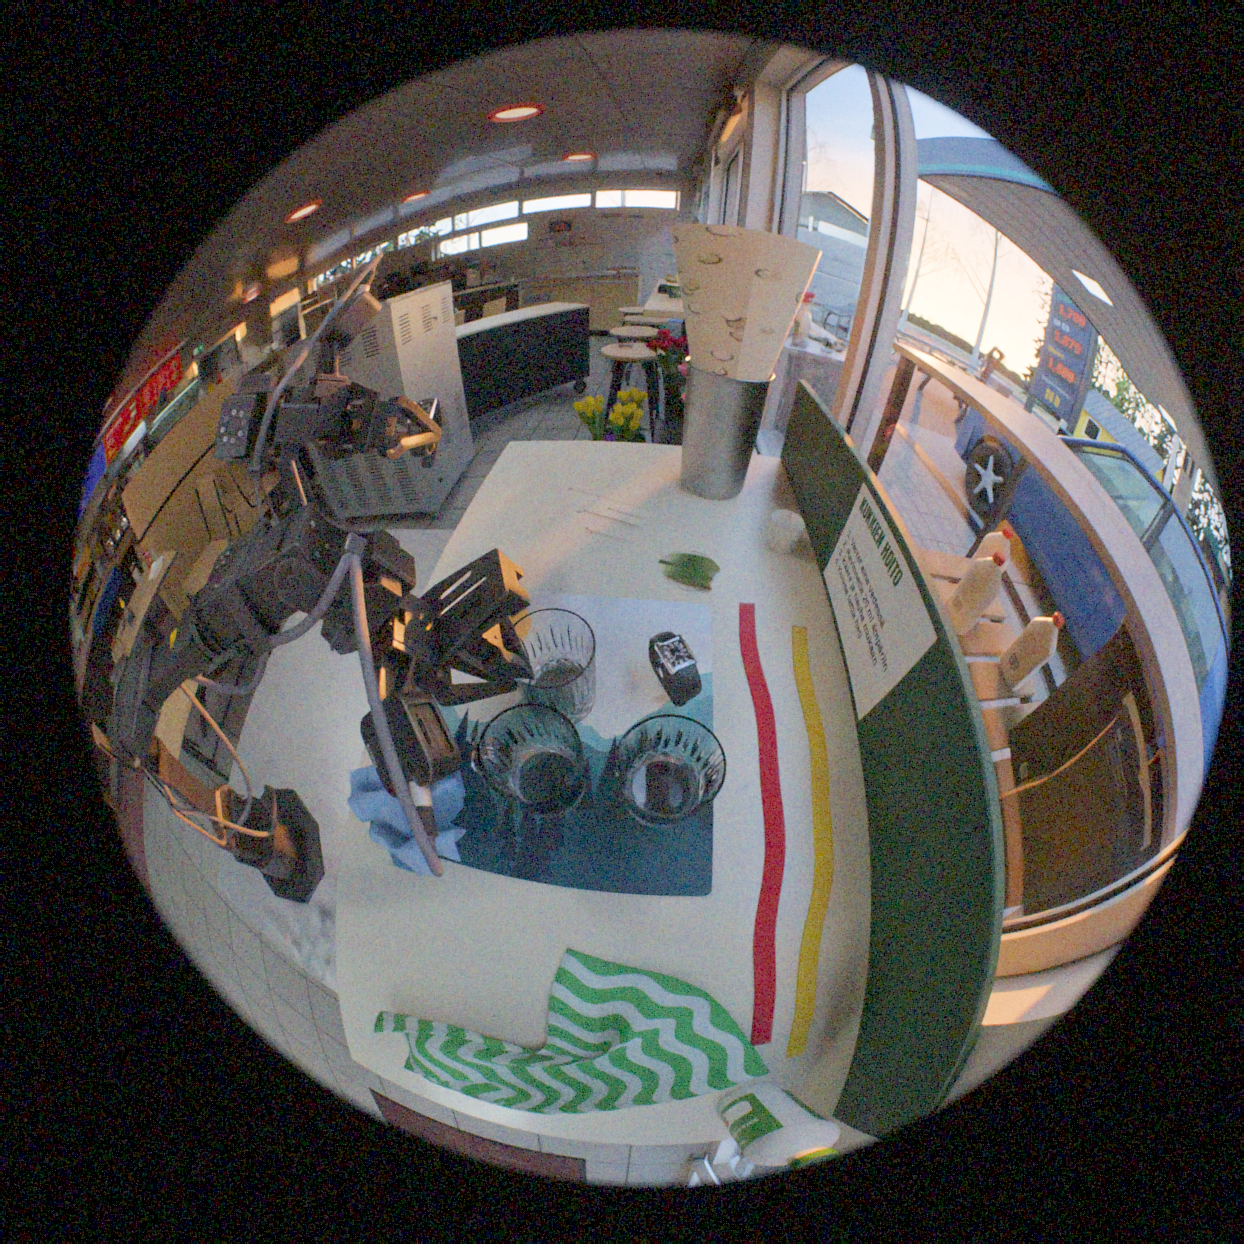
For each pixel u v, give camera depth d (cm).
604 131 113.2
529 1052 13.6
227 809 22.4
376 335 103.1
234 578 11.9
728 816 32.7
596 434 149.4
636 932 25.4
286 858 29.1
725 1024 18.5
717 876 29.0
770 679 41.9
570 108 66.0
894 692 31.8
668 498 60.8
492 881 27.2
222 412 11.2
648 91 49.1
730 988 21.6
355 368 112.2
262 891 25.5
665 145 148.0
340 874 23.6
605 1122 8.5
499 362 217.0
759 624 46.5
